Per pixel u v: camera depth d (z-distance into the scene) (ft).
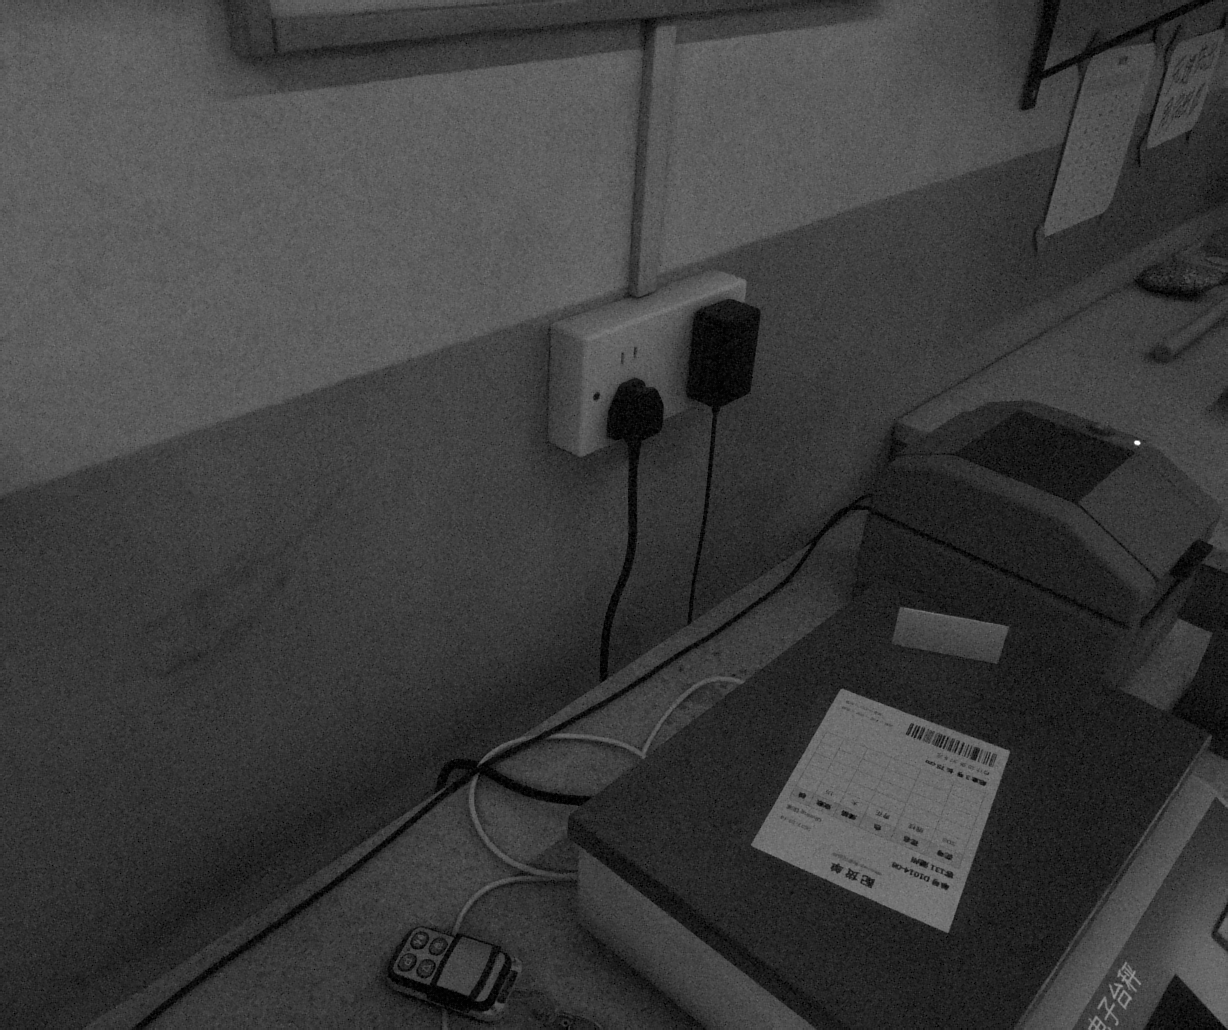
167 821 2.093
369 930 2.138
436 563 2.376
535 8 1.916
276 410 1.907
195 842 2.169
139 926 2.146
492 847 2.300
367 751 2.452
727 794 2.001
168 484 1.805
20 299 1.516
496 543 2.502
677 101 2.368
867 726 2.177
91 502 1.715
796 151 2.780
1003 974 1.715
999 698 2.275
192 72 1.569
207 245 1.691
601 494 2.735
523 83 2.030
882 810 1.990
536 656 2.803
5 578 1.659
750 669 2.879
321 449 2.015
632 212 2.402
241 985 2.022
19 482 1.617
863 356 3.517
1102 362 4.444
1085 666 2.679
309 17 1.618
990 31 3.293
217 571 1.949
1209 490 3.582
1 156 1.428
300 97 1.709
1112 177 4.548
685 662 2.887
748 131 2.598
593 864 2.003
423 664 2.478
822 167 2.899
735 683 2.609
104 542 1.760
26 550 1.667
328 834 2.465
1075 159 4.166
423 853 2.304
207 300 1.727
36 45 1.407
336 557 2.150
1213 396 4.224
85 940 2.058
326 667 2.250
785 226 2.878
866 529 2.982
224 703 2.083
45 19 1.403
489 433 2.339
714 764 2.064
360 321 1.967
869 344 3.515
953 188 3.523
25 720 1.780
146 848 2.080
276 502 1.986
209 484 1.864
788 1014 1.766
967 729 2.189
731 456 3.141
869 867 1.877
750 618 3.067
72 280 1.559
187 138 1.601
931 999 1.670
